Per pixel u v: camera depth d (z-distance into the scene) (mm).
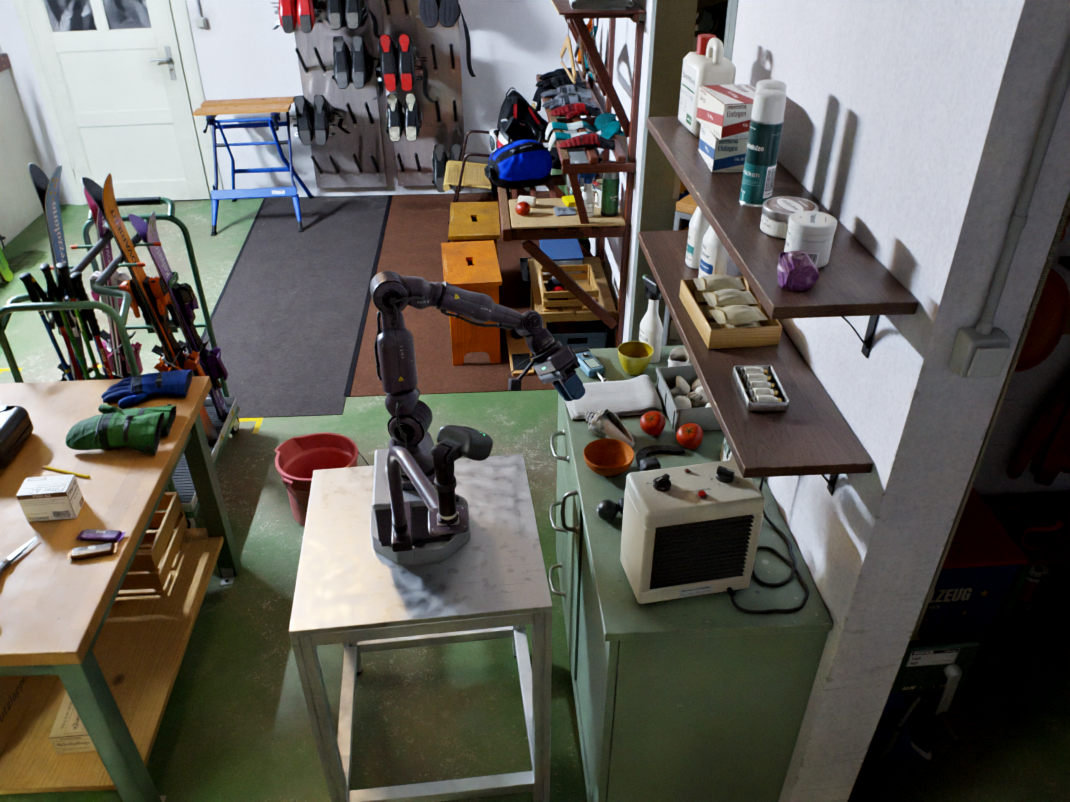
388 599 1800
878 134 1350
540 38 5694
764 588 1677
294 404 3865
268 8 5498
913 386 1272
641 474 1591
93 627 1790
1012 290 1182
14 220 5633
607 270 4354
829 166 1548
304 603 1794
